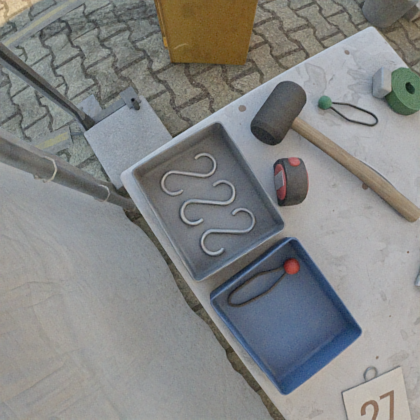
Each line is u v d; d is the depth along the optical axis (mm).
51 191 587
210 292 432
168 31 1050
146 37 1297
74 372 296
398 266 437
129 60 1279
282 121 410
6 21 1326
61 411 243
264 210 445
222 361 927
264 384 415
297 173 387
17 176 468
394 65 484
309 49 1290
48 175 441
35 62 1287
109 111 1231
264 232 441
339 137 463
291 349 418
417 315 426
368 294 431
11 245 314
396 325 424
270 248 425
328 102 445
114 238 712
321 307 426
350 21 1321
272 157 458
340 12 1329
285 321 424
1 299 259
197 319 1014
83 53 1290
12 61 535
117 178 1095
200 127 464
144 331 570
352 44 488
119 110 1129
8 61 524
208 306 431
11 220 347
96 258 520
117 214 992
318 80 476
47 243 390
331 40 1299
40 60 1289
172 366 587
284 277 432
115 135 1116
